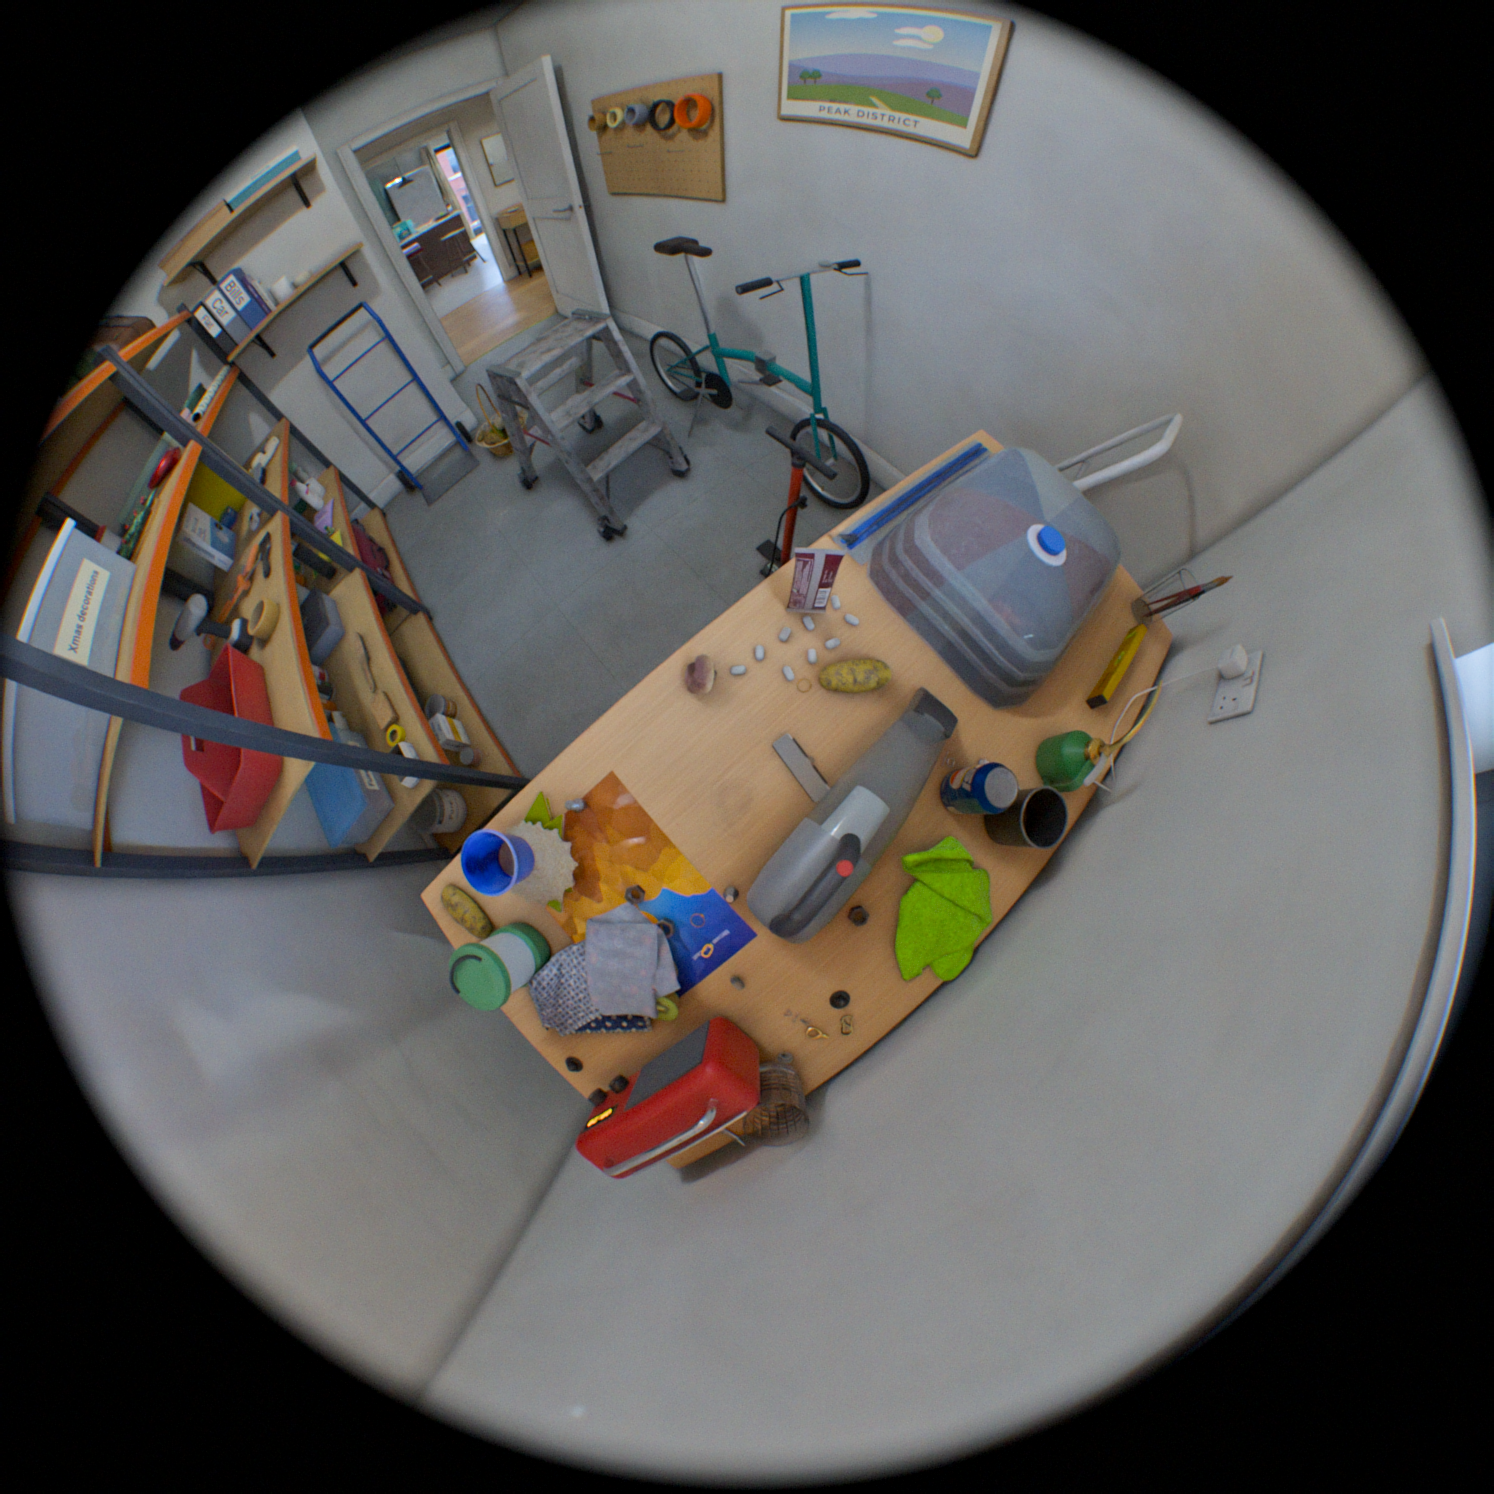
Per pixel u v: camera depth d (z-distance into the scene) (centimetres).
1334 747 16.2
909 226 63.0
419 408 146.6
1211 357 34.1
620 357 115.0
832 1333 9.6
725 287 129.1
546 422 110.2
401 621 147.9
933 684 59.9
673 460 161.2
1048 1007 34.1
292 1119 21.5
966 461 68.5
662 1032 50.1
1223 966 18.2
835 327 117.0
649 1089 37.8
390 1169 30.4
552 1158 64.3
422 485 175.6
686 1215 34.3
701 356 181.5
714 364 180.8
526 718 150.1
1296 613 28.8
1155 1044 19.1
